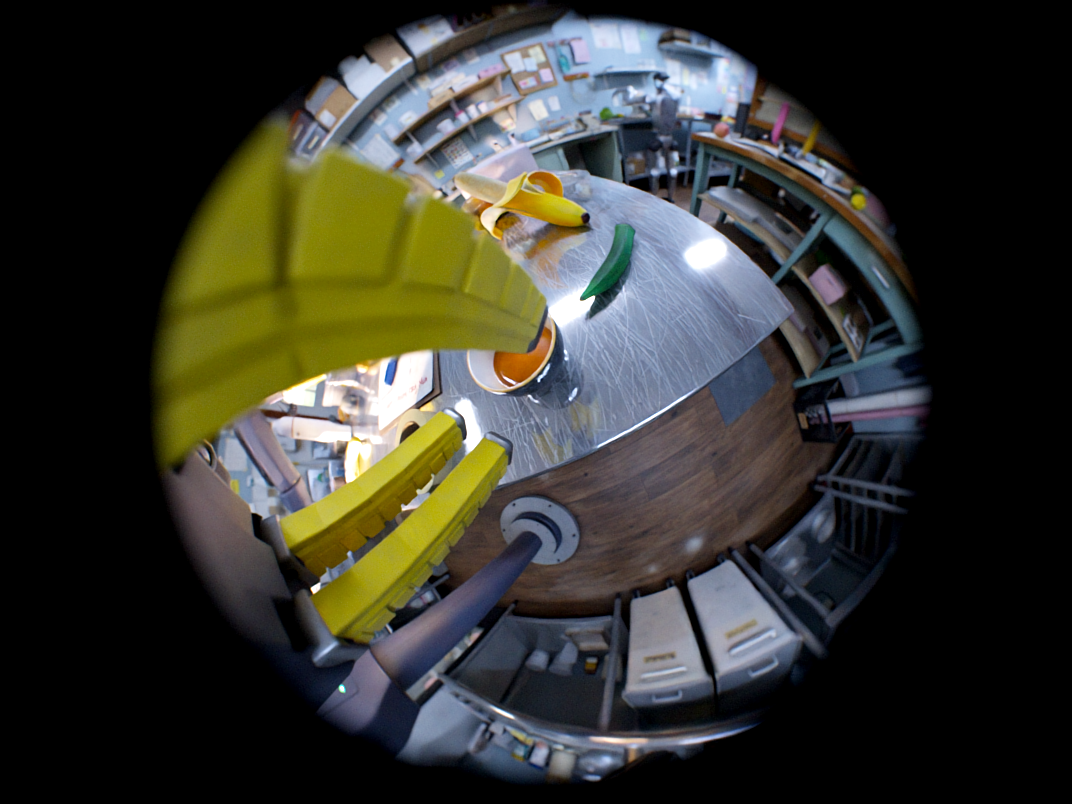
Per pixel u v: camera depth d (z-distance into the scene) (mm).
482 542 1107
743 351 89
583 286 156
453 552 1197
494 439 83
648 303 130
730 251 93
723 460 646
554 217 162
